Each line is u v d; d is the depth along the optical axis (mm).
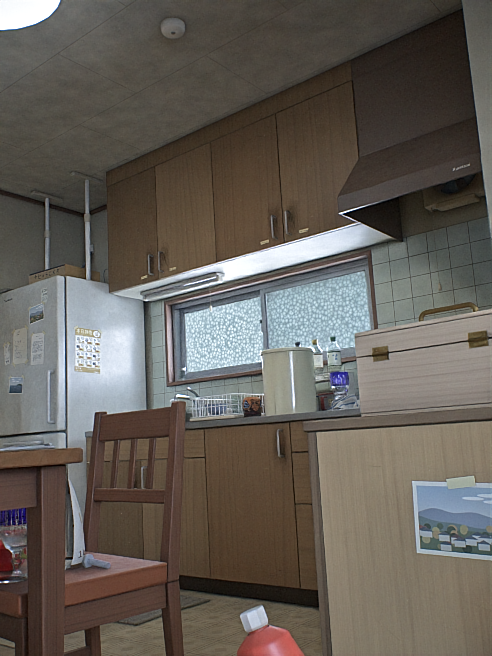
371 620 964
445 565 904
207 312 4072
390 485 966
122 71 3008
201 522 3070
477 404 990
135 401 4057
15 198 4361
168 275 3638
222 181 3450
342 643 990
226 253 3382
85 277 4065
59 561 1224
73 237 4691
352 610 985
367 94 2940
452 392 1017
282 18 2695
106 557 1617
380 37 2862
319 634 2338
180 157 3672
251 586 2940
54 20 2626
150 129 3572
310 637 2309
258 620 638
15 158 3828
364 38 2863
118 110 3352
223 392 3783
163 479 3255
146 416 1693
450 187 2972
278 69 3064
